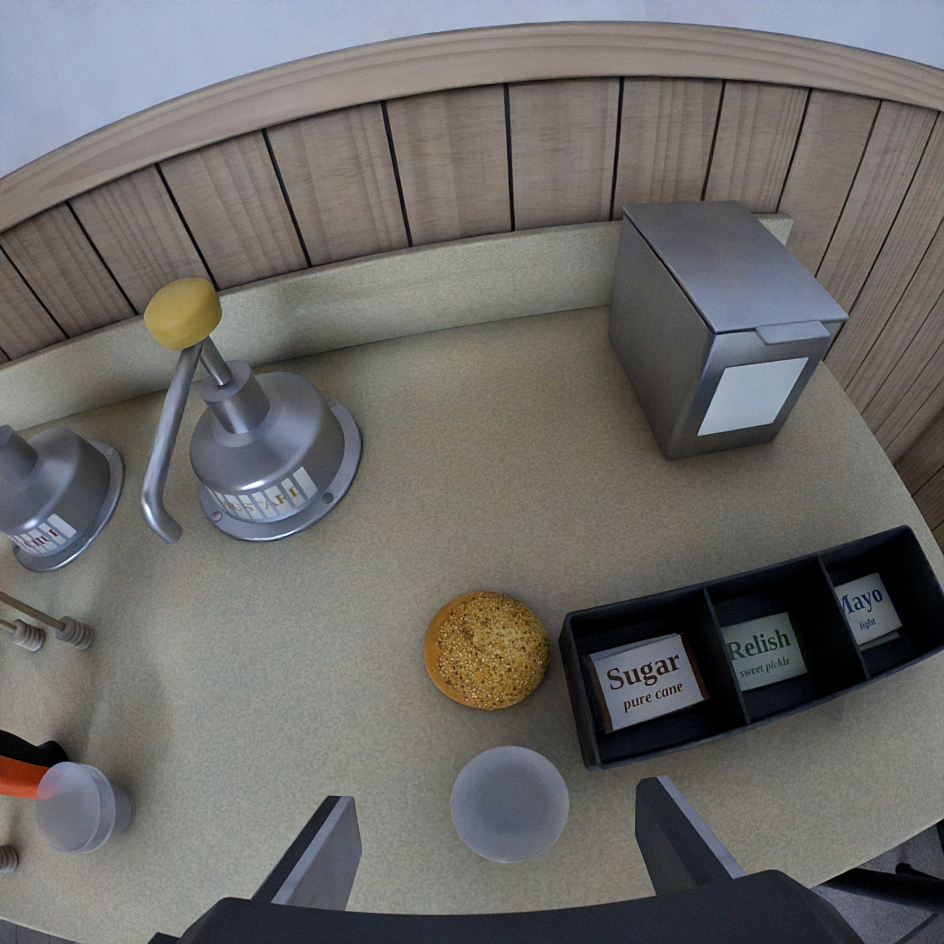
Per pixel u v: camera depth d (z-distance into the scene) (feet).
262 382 1.233
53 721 0.945
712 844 0.261
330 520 1.207
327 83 0.922
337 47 0.909
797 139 1.145
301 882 0.263
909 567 0.846
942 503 2.588
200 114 0.915
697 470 1.176
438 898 0.724
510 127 1.110
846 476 1.110
